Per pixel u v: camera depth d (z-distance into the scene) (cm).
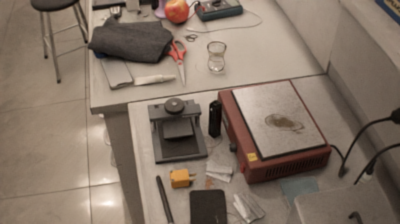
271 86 98.8
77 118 208.9
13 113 211.6
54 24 272.3
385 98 86.0
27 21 276.7
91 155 191.8
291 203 83.9
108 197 175.3
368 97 93.3
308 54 120.7
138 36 121.7
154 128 96.1
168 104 92.1
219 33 128.0
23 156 190.9
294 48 122.7
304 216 65.5
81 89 224.6
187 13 127.4
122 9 139.0
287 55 120.2
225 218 81.5
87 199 174.4
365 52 91.3
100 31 120.5
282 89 98.1
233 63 117.4
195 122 97.6
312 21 116.7
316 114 103.0
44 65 240.3
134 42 119.5
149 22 130.3
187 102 104.2
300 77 113.6
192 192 86.0
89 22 133.6
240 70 115.2
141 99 107.1
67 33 263.9
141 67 116.4
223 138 97.6
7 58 246.5
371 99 92.1
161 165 92.0
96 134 201.2
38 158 190.1
